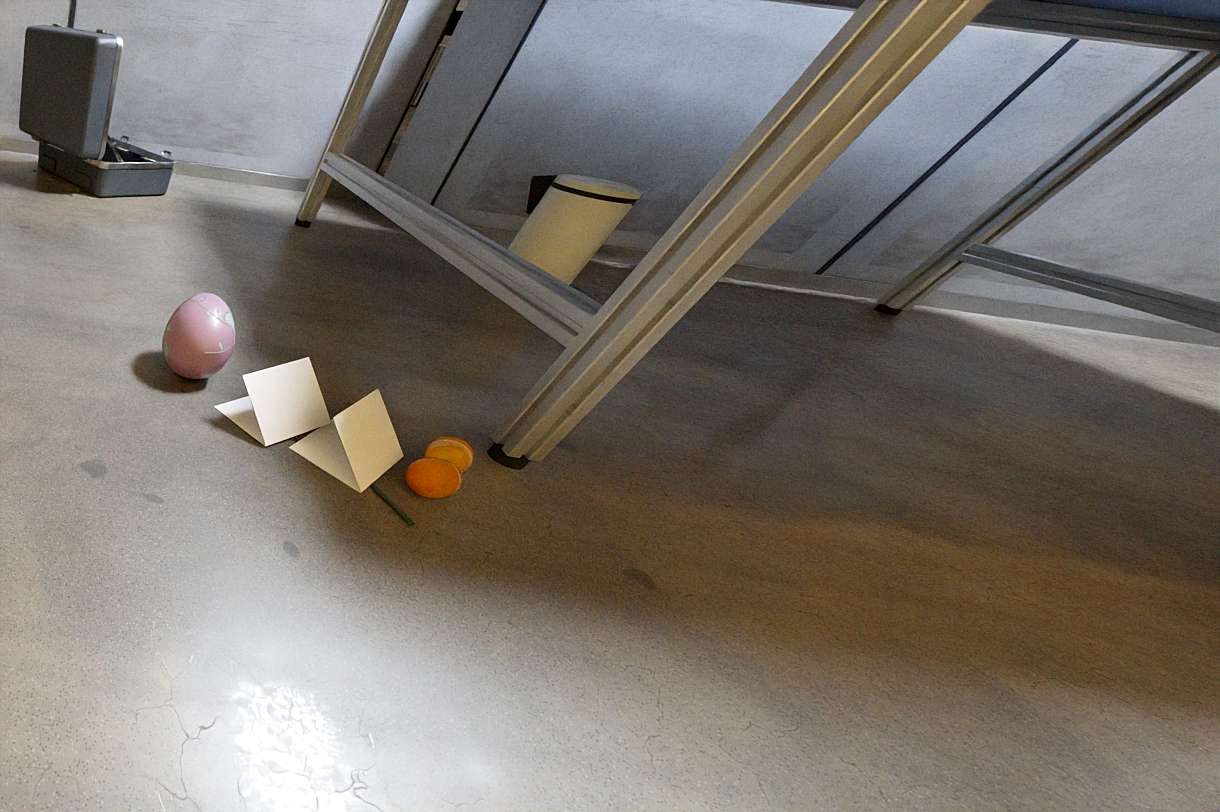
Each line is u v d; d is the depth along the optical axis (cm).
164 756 41.1
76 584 52.9
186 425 76.6
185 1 181.8
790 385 110.7
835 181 155.9
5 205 155.2
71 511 60.7
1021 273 138.6
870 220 160.9
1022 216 141.9
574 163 160.8
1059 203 152.9
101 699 44.1
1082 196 151.3
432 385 94.1
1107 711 53.7
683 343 123.6
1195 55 121.0
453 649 51.5
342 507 66.1
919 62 45.2
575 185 124.8
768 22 136.9
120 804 38.3
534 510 69.5
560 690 49.2
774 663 54.1
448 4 174.3
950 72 138.6
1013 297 169.1
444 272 148.0
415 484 67.4
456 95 167.6
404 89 189.7
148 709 43.8
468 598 56.7
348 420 70.0
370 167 206.1
